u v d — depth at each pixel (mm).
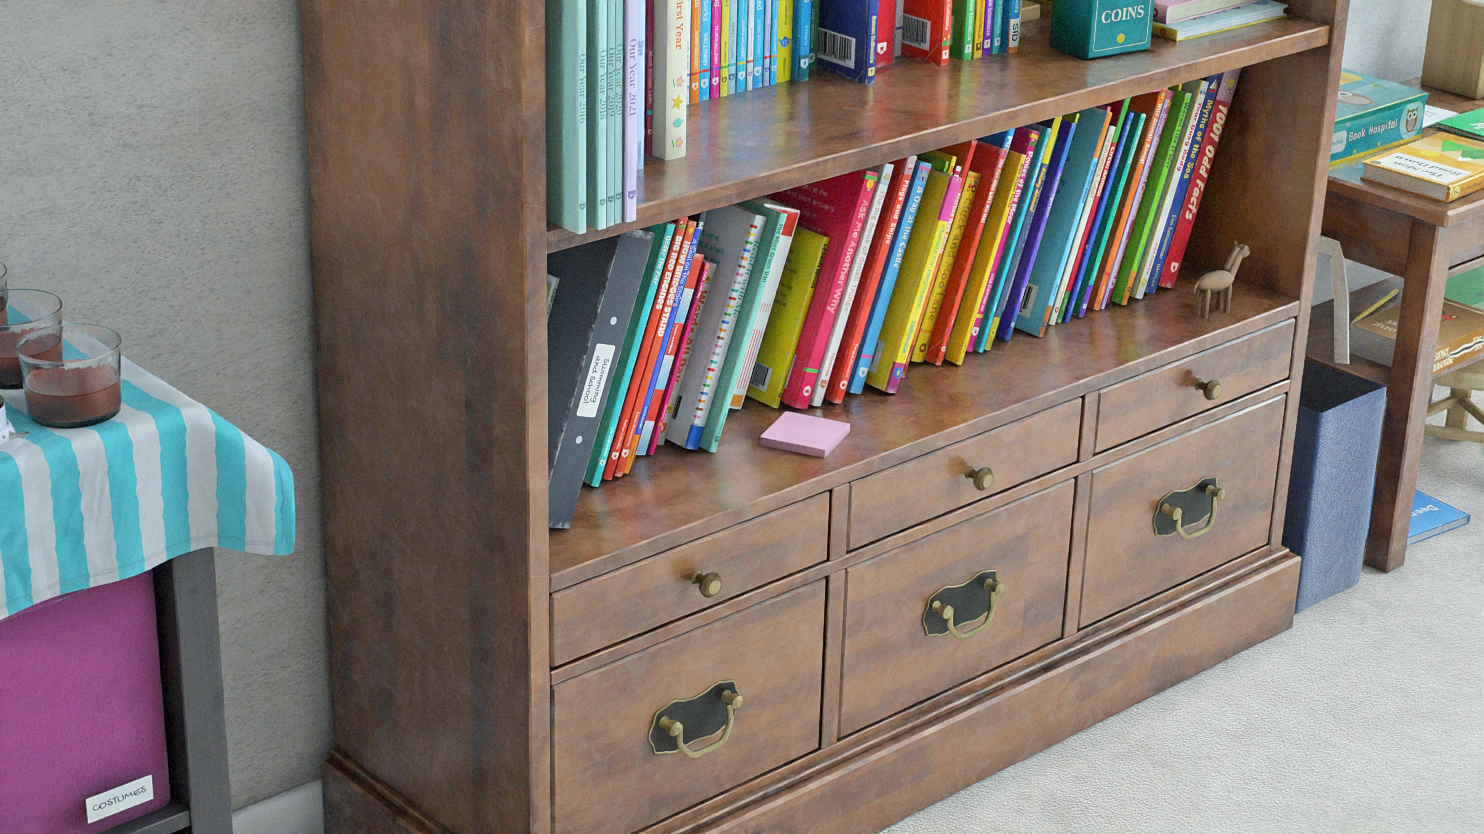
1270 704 3195
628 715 2588
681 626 2596
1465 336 3522
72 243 2413
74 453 2005
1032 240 3003
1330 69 3051
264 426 2634
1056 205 3027
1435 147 3443
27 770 2103
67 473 2004
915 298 2842
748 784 2752
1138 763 3058
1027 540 2951
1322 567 3422
